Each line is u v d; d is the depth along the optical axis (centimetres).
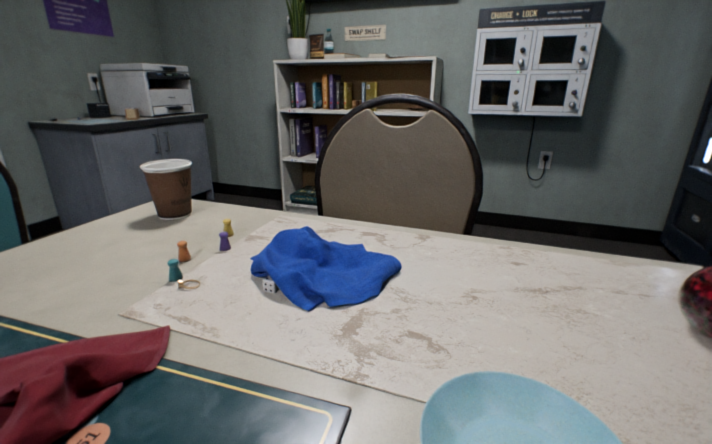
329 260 44.8
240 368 29.8
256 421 24.7
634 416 25.3
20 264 46.9
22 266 46.4
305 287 39.3
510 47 225.0
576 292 40.5
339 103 252.8
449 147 85.3
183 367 29.4
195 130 293.4
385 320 35.6
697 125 199.7
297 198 278.7
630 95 212.7
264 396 26.7
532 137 237.5
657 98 208.9
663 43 200.4
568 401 24.1
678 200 209.1
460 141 84.4
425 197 88.4
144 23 296.9
